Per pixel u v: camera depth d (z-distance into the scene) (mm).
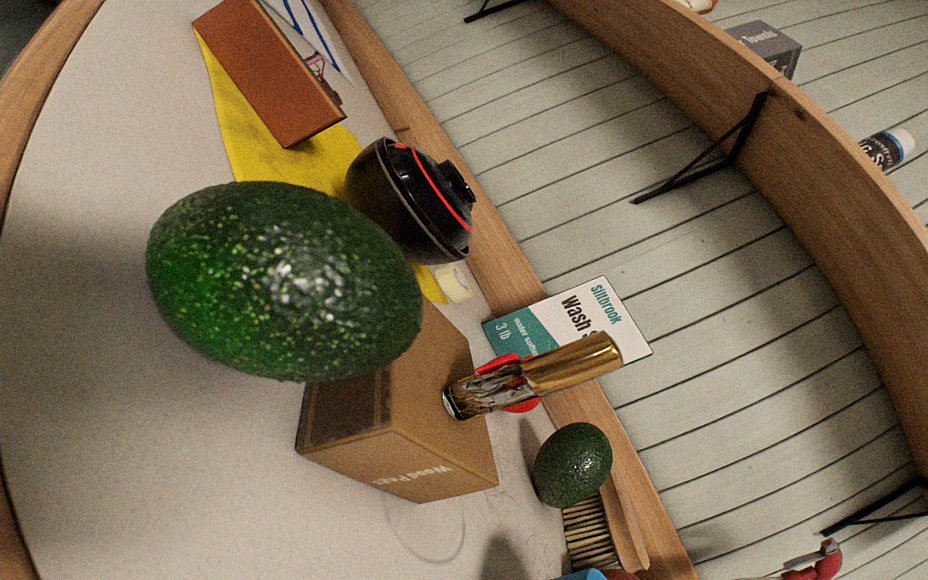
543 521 316
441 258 306
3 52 732
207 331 96
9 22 746
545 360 170
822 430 466
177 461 96
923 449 354
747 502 474
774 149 486
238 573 85
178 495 89
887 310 394
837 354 491
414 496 176
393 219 274
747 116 475
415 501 181
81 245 104
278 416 147
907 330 361
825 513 417
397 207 269
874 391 451
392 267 114
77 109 118
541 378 167
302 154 318
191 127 192
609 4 611
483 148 786
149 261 104
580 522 354
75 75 120
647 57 647
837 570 274
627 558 286
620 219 666
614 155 699
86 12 132
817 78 601
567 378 165
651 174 668
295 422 153
